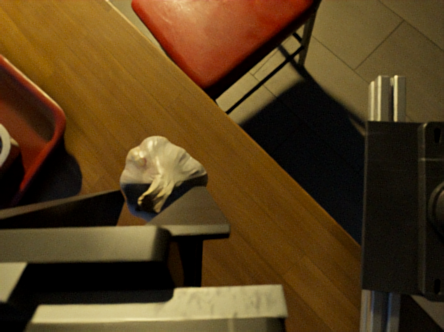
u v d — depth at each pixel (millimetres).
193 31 655
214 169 334
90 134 369
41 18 402
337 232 302
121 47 373
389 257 258
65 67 386
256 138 1073
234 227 323
